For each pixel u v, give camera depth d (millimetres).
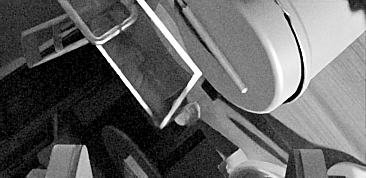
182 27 420
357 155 579
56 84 3657
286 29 345
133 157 2207
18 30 2498
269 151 747
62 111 4256
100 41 621
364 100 517
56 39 2547
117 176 5024
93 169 4275
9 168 5250
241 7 340
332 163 631
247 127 759
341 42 385
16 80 3027
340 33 376
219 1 354
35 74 3189
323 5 358
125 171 2323
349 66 506
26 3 2330
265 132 723
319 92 570
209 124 864
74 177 111
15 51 2675
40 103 3737
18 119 3666
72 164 114
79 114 4189
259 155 780
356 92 519
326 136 608
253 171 570
